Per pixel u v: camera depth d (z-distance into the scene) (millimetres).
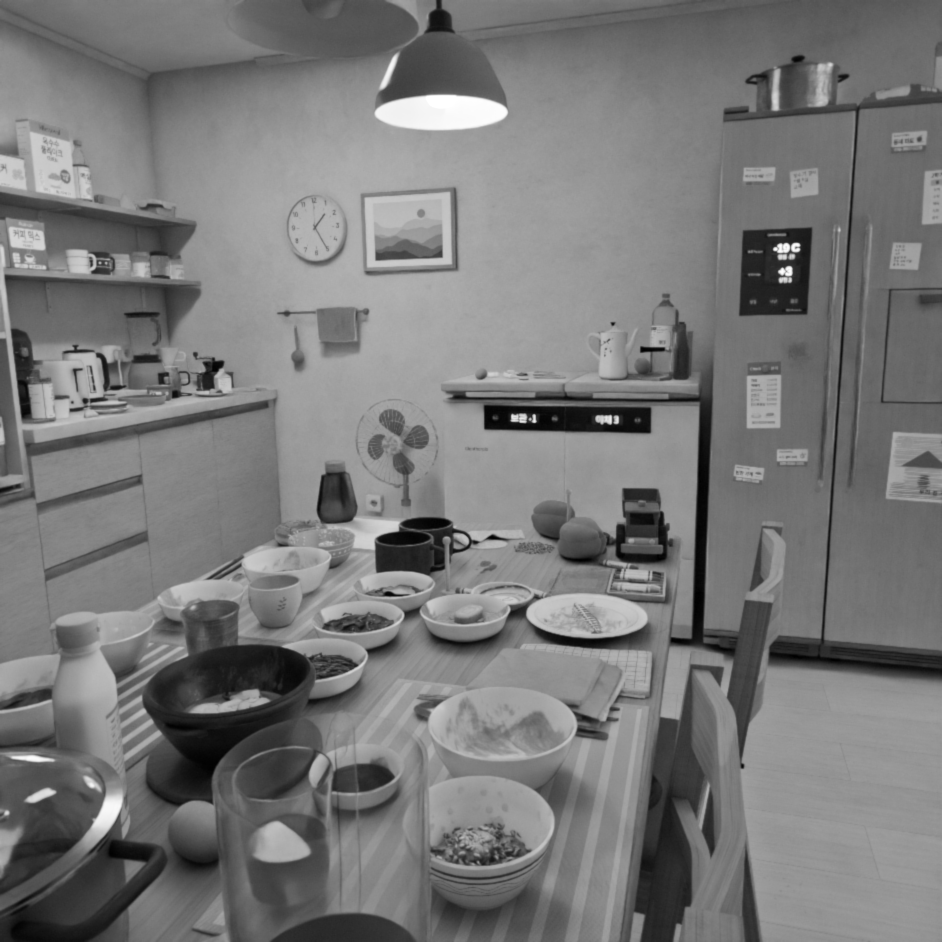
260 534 3823
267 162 3691
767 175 2426
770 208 2441
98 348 3558
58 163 3052
